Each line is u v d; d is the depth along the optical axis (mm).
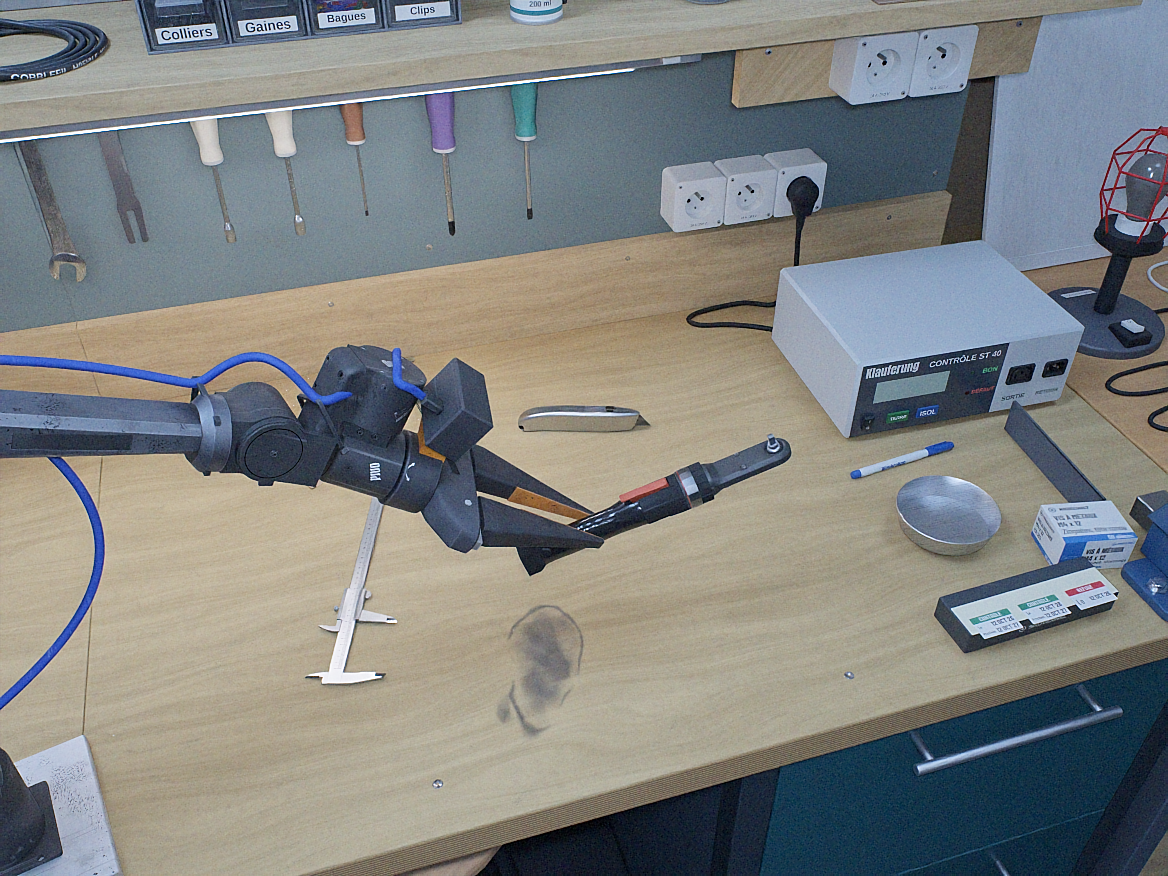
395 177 1288
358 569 1117
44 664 749
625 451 1275
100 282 1259
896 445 1283
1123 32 1494
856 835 1184
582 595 1094
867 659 1028
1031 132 1514
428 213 1330
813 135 1428
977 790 1206
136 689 1002
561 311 1459
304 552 1144
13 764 830
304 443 775
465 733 963
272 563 1131
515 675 1014
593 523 936
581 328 1486
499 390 1372
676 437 1296
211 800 911
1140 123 1561
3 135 922
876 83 1144
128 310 1291
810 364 1336
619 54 1007
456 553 1142
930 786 1164
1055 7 1118
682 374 1399
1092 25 1476
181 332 1310
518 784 922
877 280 1352
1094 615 1072
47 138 1144
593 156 1350
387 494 838
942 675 1013
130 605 1085
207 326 1315
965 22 1097
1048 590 1057
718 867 1176
